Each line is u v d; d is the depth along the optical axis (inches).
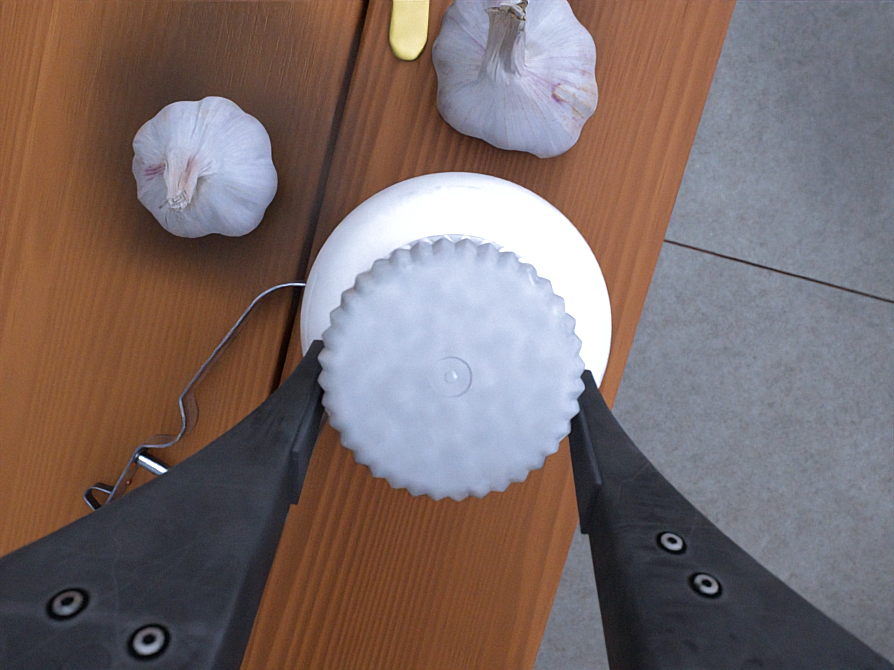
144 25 10.65
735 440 43.73
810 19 40.29
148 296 11.21
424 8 10.44
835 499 44.15
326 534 11.71
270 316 11.23
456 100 9.31
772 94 40.88
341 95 10.99
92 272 11.17
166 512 3.71
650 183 10.85
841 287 42.63
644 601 3.57
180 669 2.96
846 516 44.29
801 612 3.60
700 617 3.49
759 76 40.75
